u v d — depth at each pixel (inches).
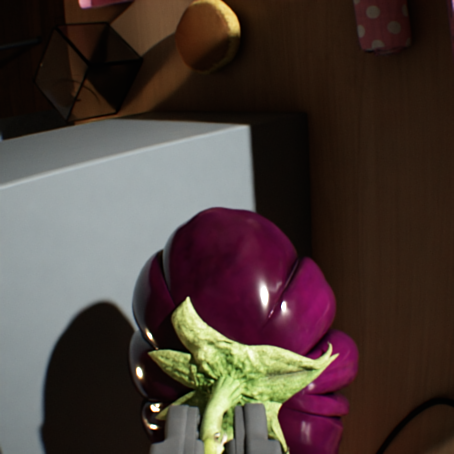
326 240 21.91
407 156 19.10
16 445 12.54
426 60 17.77
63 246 13.17
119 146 15.65
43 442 13.19
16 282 12.23
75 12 26.88
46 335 13.03
